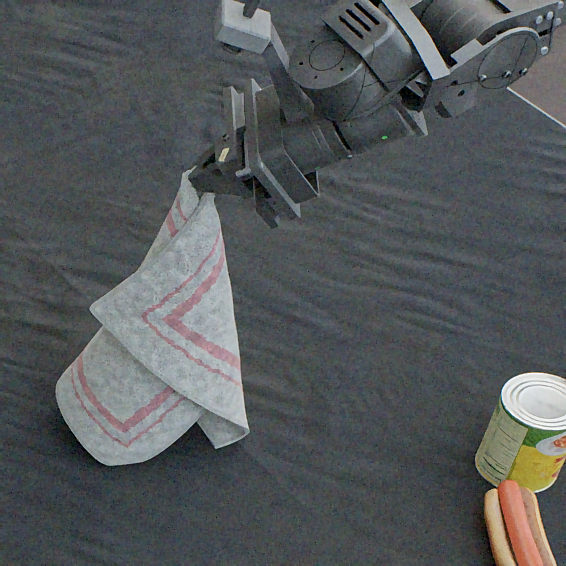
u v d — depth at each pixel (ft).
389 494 4.598
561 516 4.572
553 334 5.098
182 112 5.820
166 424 4.441
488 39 3.465
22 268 5.191
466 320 5.124
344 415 4.806
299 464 4.660
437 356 5.002
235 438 4.696
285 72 3.511
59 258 5.234
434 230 5.427
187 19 6.242
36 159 5.588
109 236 5.322
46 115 5.767
